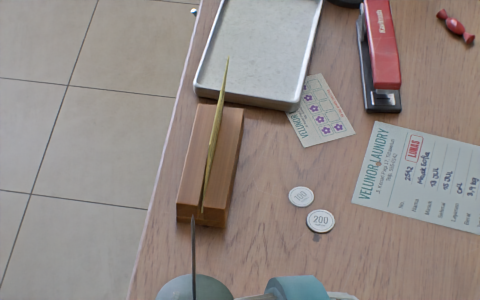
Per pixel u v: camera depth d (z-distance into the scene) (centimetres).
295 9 110.6
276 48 106.6
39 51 229.0
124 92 221.3
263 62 105.3
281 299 38.1
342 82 104.2
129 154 210.1
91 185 204.8
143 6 239.1
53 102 219.1
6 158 208.9
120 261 193.2
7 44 230.4
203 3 111.5
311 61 106.0
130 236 197.0
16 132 213.5
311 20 109.5
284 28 108.6
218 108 88.1
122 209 201.1
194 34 108.3
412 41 108.3
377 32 102.7
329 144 98.8
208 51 105.3
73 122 215.5
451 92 103.6
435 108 102.1
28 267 191.9
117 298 187.9
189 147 94.6
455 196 94.9
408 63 106.1
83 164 208.2
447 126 100.6
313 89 103.3
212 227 92.3
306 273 89.3
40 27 234.1
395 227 92.6
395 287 88.4
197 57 106.1
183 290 86.2
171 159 97.3
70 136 213.0
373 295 87.9
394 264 90.0
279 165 97.0
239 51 106.3
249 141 98.9
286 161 97.4
